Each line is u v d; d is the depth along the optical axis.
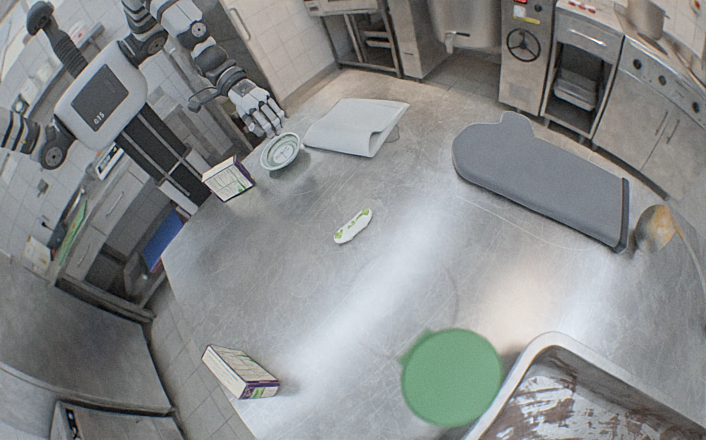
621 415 0.123
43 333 0.503
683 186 0.579
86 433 0.385
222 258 0.439
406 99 0.518
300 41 2.102
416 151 0.433
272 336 0.337
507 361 0.235
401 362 0.156
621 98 0.736
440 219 0.356
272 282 0.383
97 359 0.784
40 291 0.631
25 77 0.465
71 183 1.149
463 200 0.360
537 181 0.312
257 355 0.327
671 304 0.151
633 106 0.694
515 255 0.296
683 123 0.426
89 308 0.995
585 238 0.267
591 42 0.681
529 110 1.378
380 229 0.377
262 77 1.508
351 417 0.253
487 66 1.928
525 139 0.354
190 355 1.320
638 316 0.179
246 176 0.492
